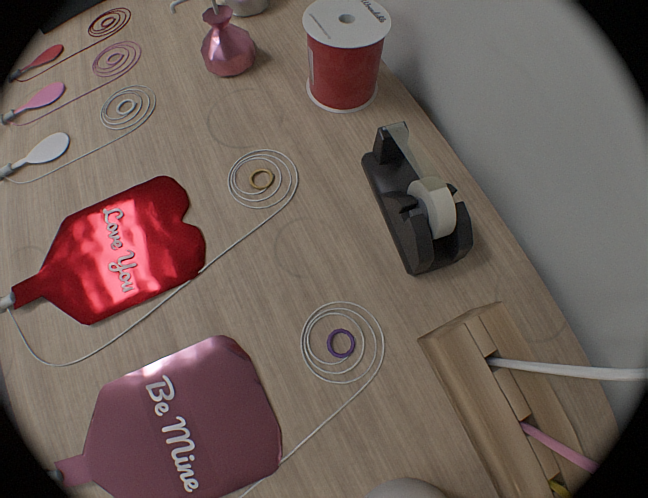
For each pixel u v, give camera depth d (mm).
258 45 441
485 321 254
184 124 396
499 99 303
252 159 376
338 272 332
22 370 297
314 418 288
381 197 334
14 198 366
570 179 266
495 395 236
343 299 323
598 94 205
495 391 237
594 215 256
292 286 328
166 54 440
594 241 267
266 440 279
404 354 305
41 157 377
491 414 231
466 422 266
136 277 326
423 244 281
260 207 355
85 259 331
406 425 285
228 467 269
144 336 312
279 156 378
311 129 391
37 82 436
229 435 279
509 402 234
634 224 220
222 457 272
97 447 268
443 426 283
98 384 296
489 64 293
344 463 274
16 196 367
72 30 477
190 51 441
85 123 402
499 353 247
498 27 261
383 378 299
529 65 252
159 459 268
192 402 287
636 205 213
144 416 281
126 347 308
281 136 388
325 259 337
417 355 305
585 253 282
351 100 383
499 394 236
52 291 317
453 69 343
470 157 387
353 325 315
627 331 260
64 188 369
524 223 347
